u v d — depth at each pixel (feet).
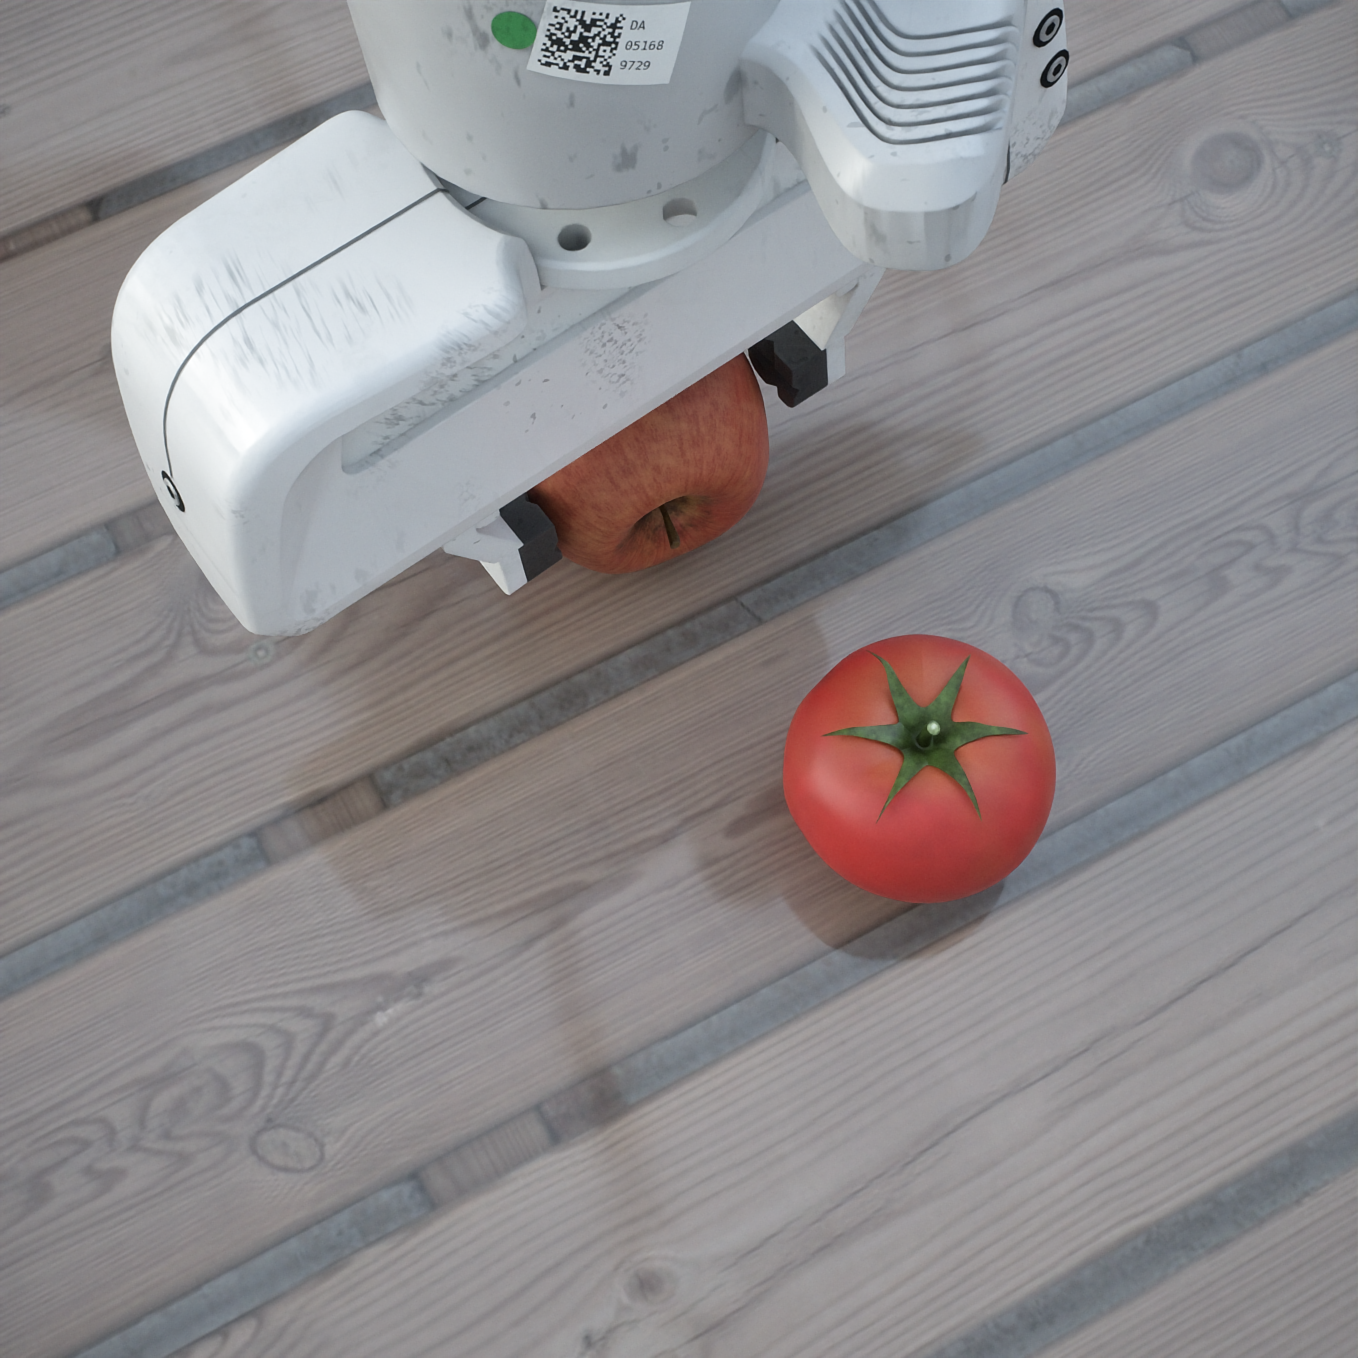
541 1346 1.552
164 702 1.707
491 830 1.682
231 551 1.316
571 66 1.127
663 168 1.207
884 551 1.777
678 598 1.755
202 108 1.896
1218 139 1.927
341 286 1.273
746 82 1.192
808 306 1.522
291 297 1.272
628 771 1.703
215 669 1.718
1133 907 1.681
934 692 1.581
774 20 1.180
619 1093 1.616
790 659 1.741
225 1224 1.572
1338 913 1.686
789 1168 1.602
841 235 1.182
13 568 1.741
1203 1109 1.629
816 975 1.653
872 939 1.664
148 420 1.329
